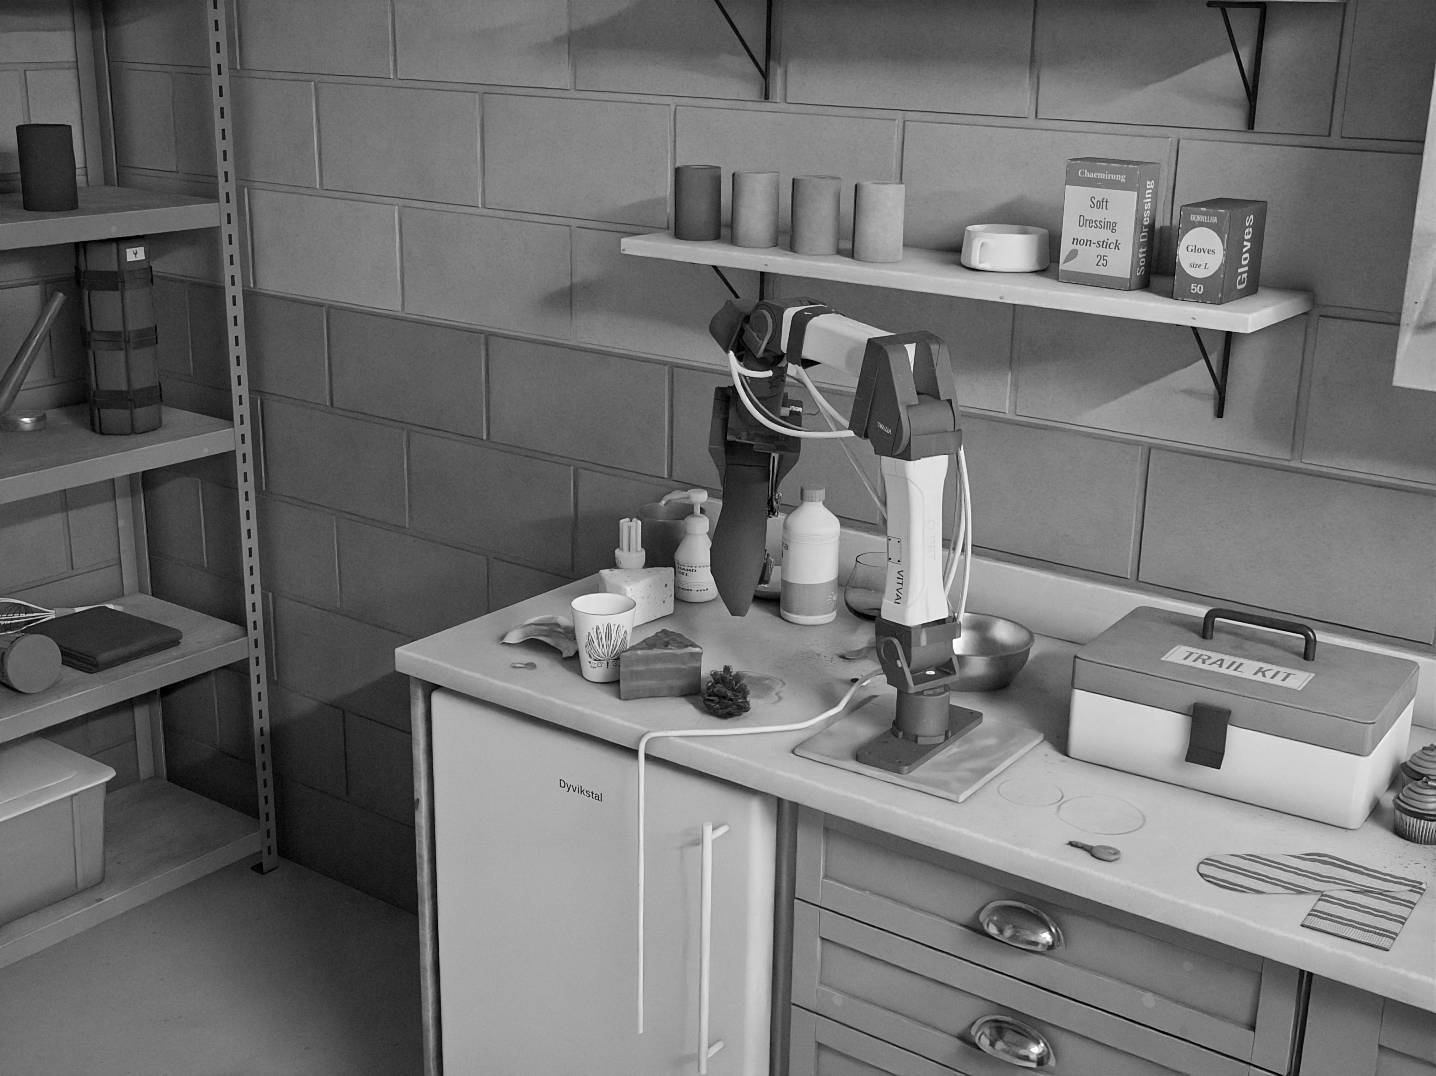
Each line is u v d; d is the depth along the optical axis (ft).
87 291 10.527
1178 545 7.683
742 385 7.305
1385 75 6.730
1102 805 6.412
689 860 7.136
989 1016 6.477
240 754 12.209
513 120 9.381
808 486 8.112
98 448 10.471
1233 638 6.885
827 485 8.718
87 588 11.931
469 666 7.604
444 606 10.594
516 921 7.856
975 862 6.364
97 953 10.942
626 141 8.965
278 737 11.883
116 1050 9.953
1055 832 6.196
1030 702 7.339
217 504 11.688
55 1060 9.849
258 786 11.748
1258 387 7.306
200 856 11.490
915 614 6.646
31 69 10.887
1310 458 7.248
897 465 6.543
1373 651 7.207
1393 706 6.361
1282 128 7.006
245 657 11.451
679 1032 7.402
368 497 10.772
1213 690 6.401
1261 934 5.604
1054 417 7.895
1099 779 6.625
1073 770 6.698
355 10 9.886
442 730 7.854
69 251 11.328
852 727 6.967
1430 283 6.121
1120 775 6.663
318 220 10.465
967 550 6.665
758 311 7.027
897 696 6.791
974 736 6.906
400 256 10.143
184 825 11.908
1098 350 7.694
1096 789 6.541
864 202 7.559
